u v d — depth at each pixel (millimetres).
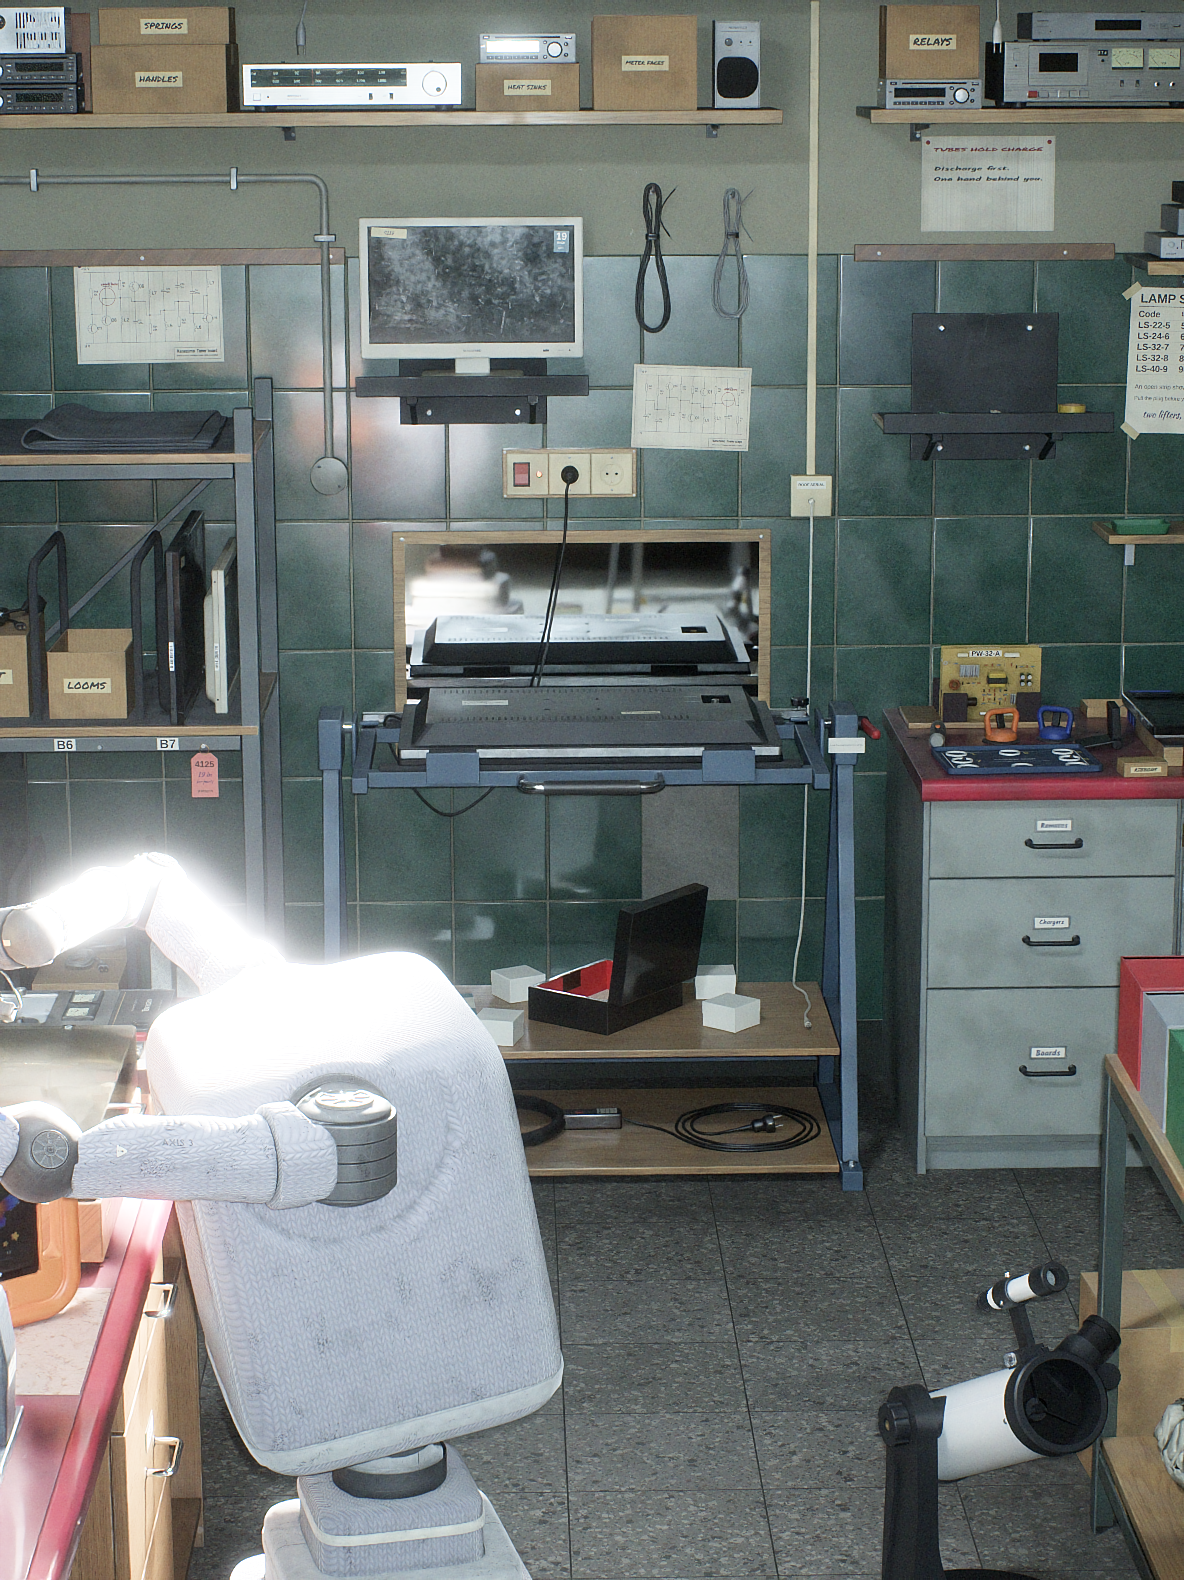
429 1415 3584
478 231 6754
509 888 7173
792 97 6825
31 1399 3448
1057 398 6971
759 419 6967
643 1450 5370
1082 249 6894
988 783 6429
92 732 6469
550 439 6966
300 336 6908
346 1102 3422
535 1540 5052
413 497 6986
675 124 6832
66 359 6907
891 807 7036
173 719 6460
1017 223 6889
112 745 6475
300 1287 3516
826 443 6981
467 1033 3552
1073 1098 6604
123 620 7028
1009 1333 5842
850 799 6625
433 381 6710
